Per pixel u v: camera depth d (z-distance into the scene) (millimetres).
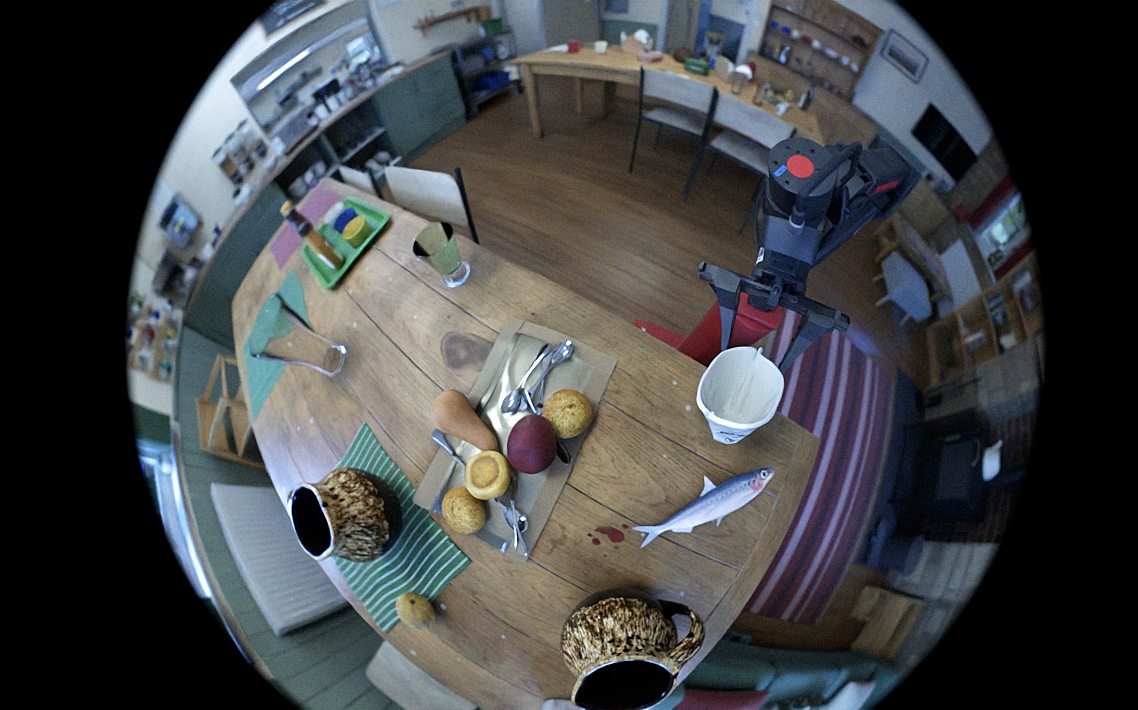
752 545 328
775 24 1081
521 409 409
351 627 455
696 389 431
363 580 292
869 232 1658
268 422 399
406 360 459
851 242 1577
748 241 1513
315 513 236
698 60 1055
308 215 706
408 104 1542
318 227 657
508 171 1805
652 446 401
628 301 1356
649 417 417
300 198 1272
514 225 1572
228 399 490
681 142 1958
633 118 2136
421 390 438
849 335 1264
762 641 668
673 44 2208
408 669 322
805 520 909
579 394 405
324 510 200
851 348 1227
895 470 908
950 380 807
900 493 840
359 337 480
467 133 2143
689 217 1579
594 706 125
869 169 142
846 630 541
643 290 1378
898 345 1226
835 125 1519
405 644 245
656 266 1433
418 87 1489
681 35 2201
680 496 370
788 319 1303
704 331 644
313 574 504
